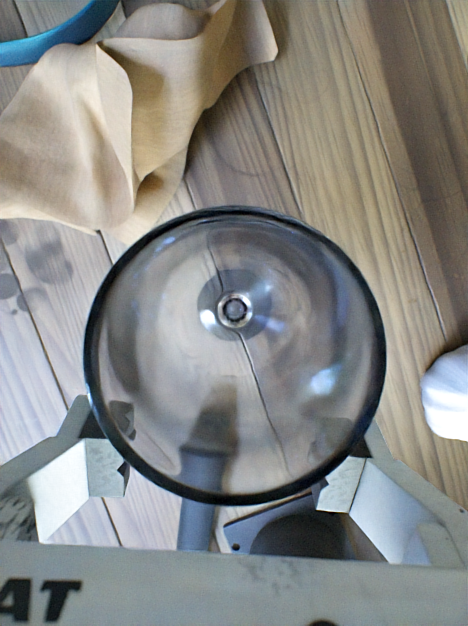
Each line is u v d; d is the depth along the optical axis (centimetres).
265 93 27.8
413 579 6.3
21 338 29.2
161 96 22.4
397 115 27.8
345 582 6.1
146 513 30.1
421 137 27.9
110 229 28.1
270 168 28.1
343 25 27.4
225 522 30.1
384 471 9.2
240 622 5.5
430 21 27.3
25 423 29.7
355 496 10.1
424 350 29.0
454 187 28.1
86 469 9.7
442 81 27.6
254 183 28.2
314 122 27.9
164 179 28.0
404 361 29.0
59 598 5.5
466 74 27.5
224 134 28.0
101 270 28.8
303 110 27.8
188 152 28.1
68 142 25.9
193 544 28.0
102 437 9.4
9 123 24.7
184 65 21.1
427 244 28.4
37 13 27.5
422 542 7.6
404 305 28.7
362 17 27.3
